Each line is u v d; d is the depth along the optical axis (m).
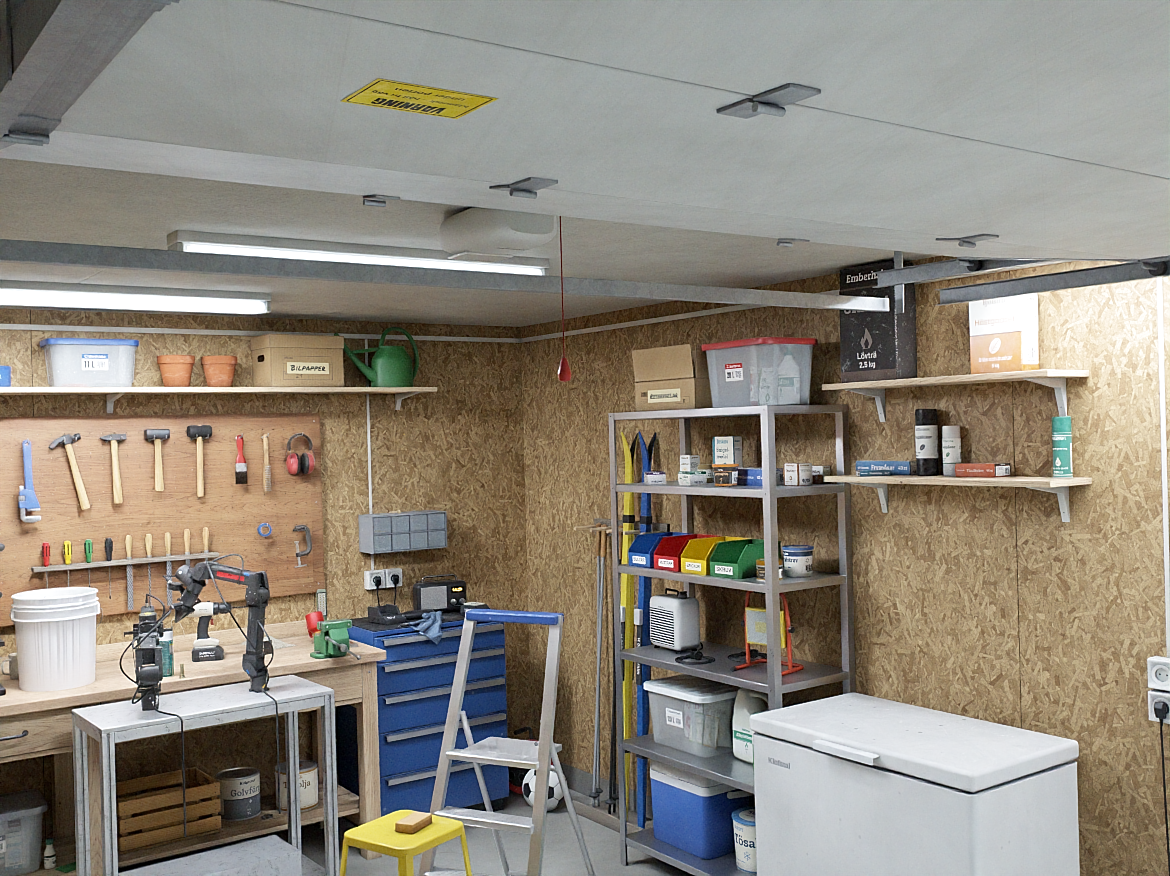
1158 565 3.401
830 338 4.421
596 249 3.655
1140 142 1.627
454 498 5.972
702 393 4.583
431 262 3.576
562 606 5.955
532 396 6.138
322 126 1.426
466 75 1.240
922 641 4.103
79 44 1.106
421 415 5.869
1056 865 3.430
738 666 4.421
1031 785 3.363
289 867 4.413
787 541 4.633
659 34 1.128
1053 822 3.424
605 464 5.621
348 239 3.347
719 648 4.871
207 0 1.010
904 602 4.164
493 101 1.340
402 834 3.428
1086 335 3.568
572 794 5.850
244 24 1.070
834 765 3.628
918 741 3.546
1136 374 3.441
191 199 2.738
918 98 1.376
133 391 4.811
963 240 2.429
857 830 3.558
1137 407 3.441
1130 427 3.460
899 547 4.176
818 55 1.206
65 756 4.798
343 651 4.805
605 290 2.958
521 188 1.795
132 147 1.561
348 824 5.488
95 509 4.935
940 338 4.009
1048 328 3.673
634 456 5.369
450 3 1.032
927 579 4.079
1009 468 3.781
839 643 4.421
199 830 4.745
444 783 3.941
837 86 1.318
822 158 1.671
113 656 4.979
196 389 4.962
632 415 4.756
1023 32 1.152
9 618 4.738
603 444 5.631
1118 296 3.481
